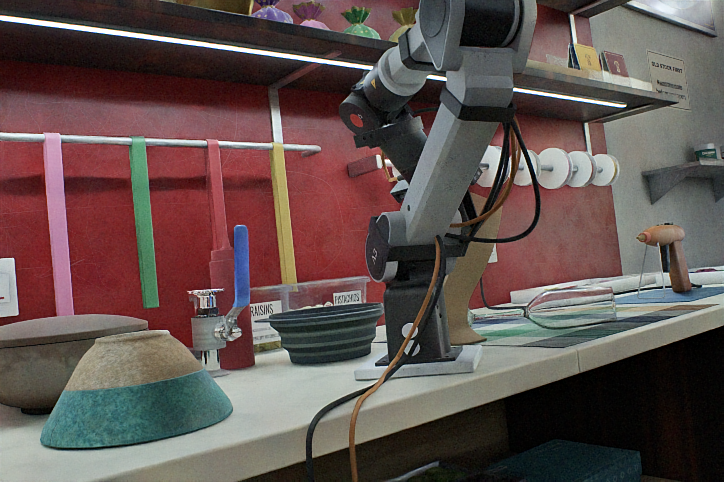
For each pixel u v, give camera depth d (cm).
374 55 115.7
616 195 206.3
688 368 124.2
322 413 54.5
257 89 125.8
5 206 96.2
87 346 66.6
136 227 103.2
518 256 169.5
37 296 97.7
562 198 184.5
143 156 103.5
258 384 76.0
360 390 62.2
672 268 136.5
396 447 138.2
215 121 119.5
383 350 95.9
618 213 205.9
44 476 44.1
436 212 69.3
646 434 131.6
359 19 124.6
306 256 128.8
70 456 49.3
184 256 113.0
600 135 200.8
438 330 71.3
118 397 52.7
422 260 74.3
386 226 71.5
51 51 96.9
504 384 68.2
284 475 120.9
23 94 99.3
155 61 106.5
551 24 190.8
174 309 110.9
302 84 128.5
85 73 105.6
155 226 110.4
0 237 95.3
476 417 154.2
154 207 110.6
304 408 59.1
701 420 122.6
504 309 146.2
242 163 122.1
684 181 237.1
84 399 53.1
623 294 152.0
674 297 127.1
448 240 74.2
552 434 149.9
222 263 92.5
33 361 64.4
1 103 97.2
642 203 216.1
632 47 223.7
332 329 87.5
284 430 51.6
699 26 256.3
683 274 136.3
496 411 158.7
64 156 102.3
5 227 95.9
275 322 90.1
